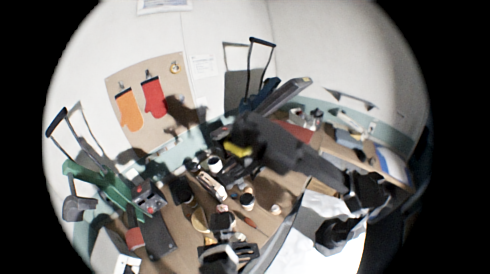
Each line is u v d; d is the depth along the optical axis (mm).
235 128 176
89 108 179
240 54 740
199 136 761
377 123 521
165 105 478
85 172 105
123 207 272
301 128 748
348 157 580
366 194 101
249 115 183
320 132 903
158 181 599
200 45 506
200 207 474
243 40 695
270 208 457
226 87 779
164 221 408
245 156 225
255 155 167
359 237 169
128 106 334
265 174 637
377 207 62
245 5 504
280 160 137
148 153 521
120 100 292
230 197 540
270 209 453
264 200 500
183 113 605
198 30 440
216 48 587
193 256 277
